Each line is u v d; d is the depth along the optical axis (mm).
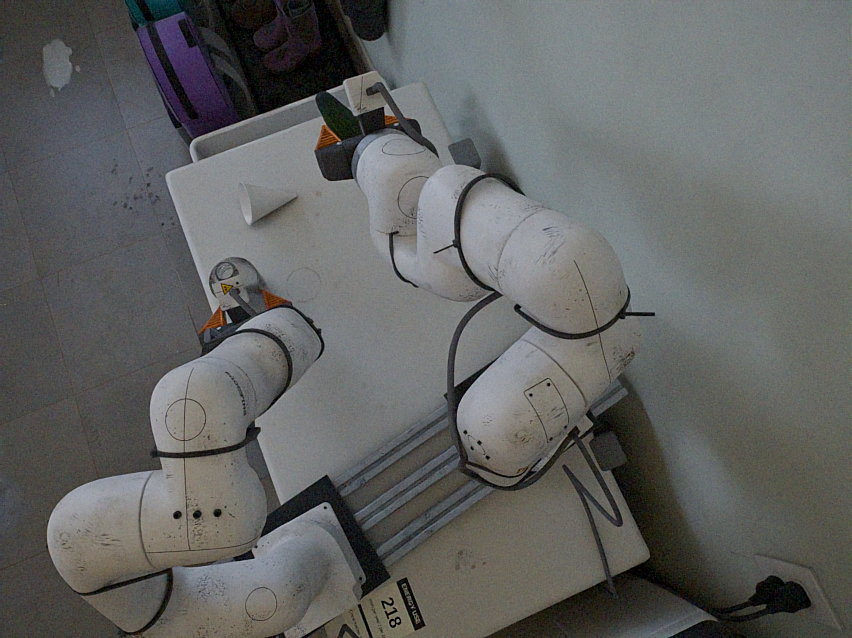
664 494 1028
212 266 1031
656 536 1148
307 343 635
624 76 666
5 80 2061
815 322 535
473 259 488
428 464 930
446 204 508
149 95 2056
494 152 1178
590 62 721
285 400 980
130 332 1865
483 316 1017
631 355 496
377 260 1037
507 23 897
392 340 1005
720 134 557
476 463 568
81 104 2044
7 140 2010
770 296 578
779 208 523
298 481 951
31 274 1904
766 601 746
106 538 466
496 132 1123
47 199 1963
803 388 584
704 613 890
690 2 528
